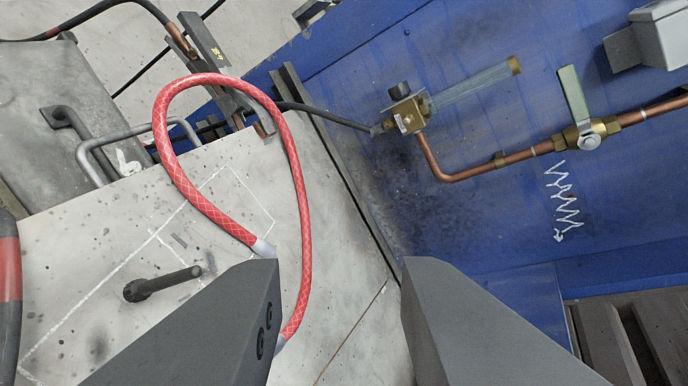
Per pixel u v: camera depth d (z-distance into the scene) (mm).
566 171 542
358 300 602
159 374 73
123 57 1383
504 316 90
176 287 352
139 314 316
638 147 494
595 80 481
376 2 542
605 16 449
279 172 536
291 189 547
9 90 509
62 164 535
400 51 563
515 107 532
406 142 623
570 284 534
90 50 1283
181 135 746
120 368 75
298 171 544
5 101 501
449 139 591
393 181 665
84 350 276
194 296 100
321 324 508
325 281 546
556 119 518
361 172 683
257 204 478
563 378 71
